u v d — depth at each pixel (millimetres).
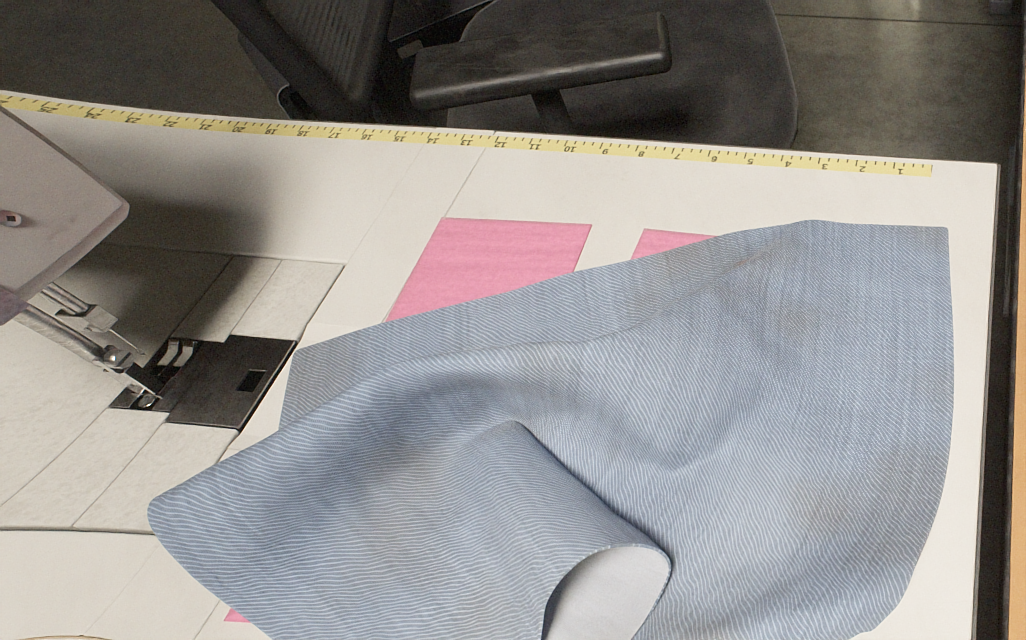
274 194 562
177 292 512
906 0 2035
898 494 411
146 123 609
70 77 1925
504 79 767
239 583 373
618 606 380
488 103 1087
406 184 563
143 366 479
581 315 488
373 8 1017
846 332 476
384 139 592
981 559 1193
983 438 436
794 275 491
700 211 540
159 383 463
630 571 392
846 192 547
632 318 483
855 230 524
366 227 540
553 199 550
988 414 1335
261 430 453
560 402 415
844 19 1995
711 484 420
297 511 378
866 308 486
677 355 411
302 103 1379
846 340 473
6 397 468
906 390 452
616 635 367
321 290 509
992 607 1153
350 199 556
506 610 375
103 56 1976
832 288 494
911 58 1898
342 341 483
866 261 509
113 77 1930
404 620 383
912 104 1801
